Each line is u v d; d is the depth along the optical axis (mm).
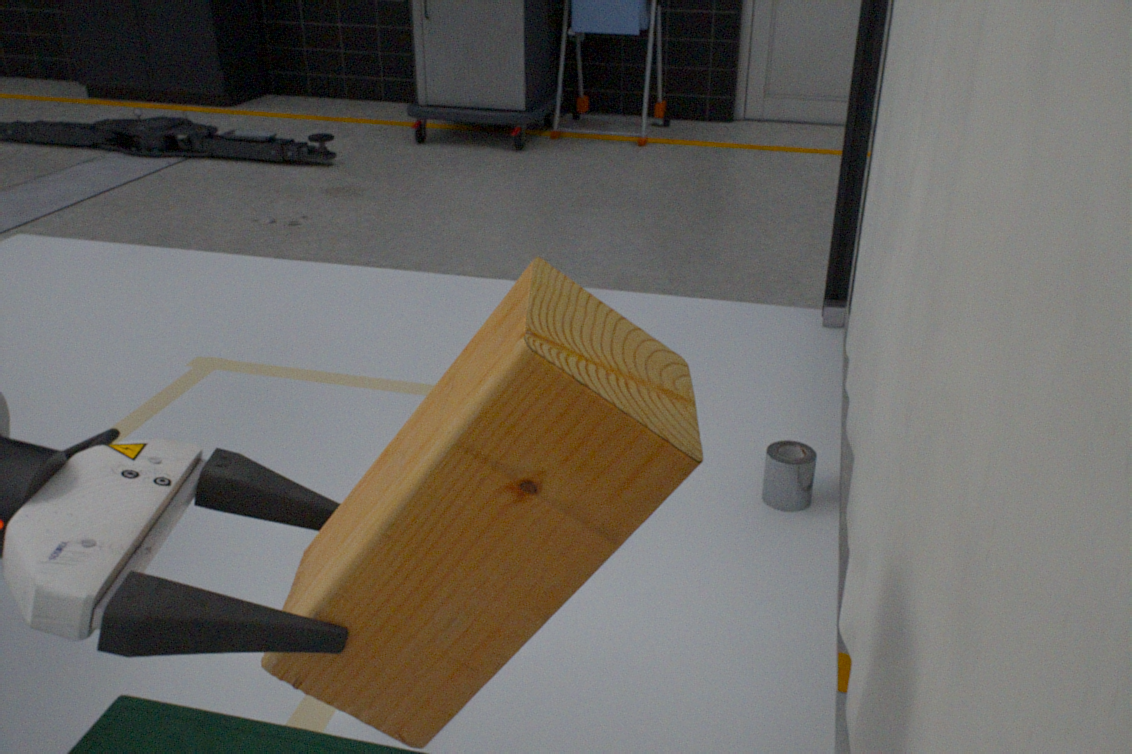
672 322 1341
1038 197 278
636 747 687
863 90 1229
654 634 789
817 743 691
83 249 1595
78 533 437
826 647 776
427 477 405
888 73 1094
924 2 733
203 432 1073
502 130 5607
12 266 1525
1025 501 252
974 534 300
